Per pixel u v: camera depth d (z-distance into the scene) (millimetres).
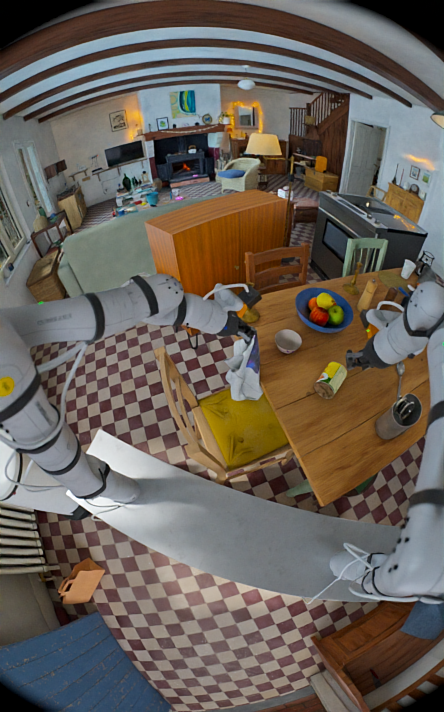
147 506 708
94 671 334
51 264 2170
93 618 719
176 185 4629
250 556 606
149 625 799
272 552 608
